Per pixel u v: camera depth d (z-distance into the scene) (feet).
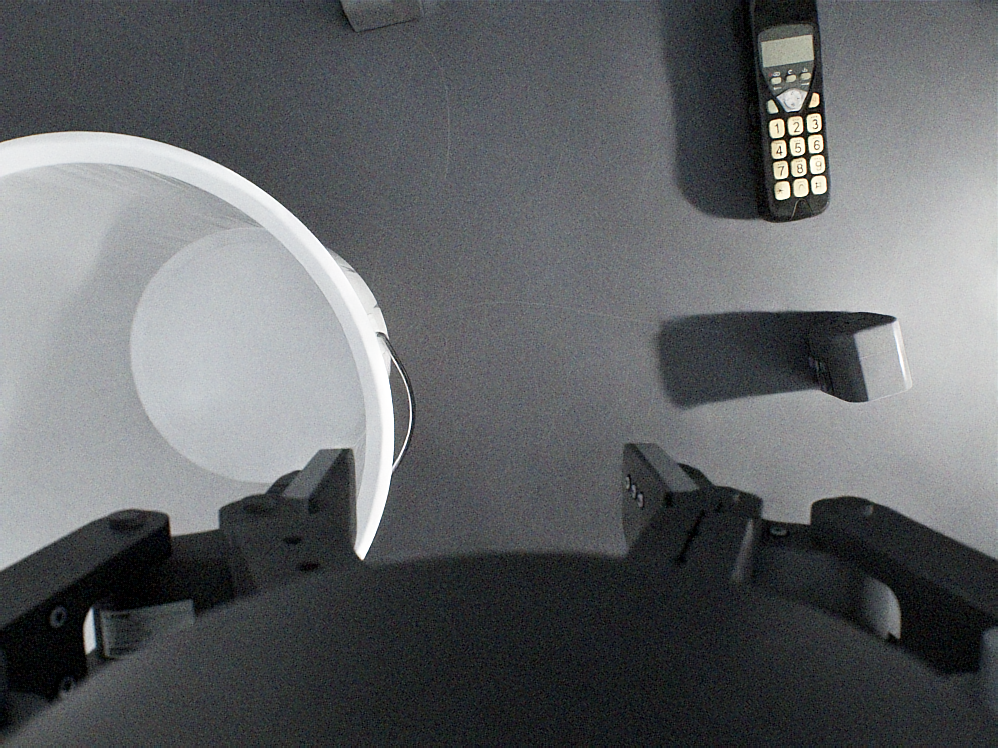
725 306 2.031
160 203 1.528
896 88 1.953
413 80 1.936
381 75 1.934
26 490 1.539
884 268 2.021
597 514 2.112
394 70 1.932
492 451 2.082
